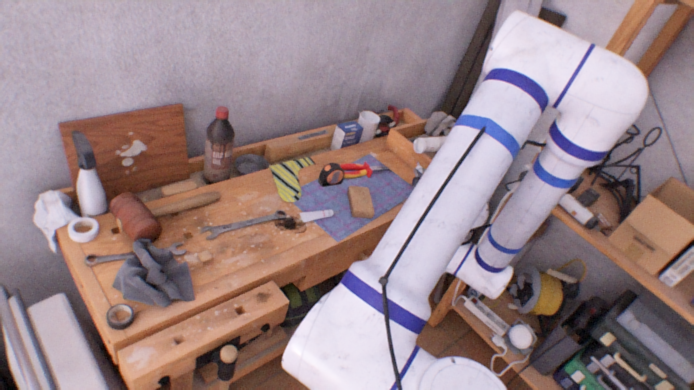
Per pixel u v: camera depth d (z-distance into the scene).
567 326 1.950
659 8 1.576
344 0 1.348
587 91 0.725
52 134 1.040
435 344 2.114
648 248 1.401
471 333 2.216
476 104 0.757
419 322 0.710
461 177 0.722
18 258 1.196
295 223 1.235
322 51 1.427
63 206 1.052
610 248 1.465
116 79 1.053
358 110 1.713
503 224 1.016
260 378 1.781
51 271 1.297
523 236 1.005
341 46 1.466
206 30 1.124
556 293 1.932
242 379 1.760
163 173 1.255
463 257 1.163
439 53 1.855
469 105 0.775
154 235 1.045
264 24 1.223
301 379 0.720
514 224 0.989
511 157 0.749
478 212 0.745
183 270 0.989
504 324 1.981
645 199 1.367
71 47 0.945
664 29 1.539
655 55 1.582
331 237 1.232
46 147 1.051
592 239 1.478
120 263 1.003
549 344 1.789
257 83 1.346
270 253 1.136
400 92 1.854
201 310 0.998
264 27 1.230
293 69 1.395
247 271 1.077
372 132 1.646
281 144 1.460
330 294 0.745
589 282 2.068
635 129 1.747
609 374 1.627
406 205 0.759
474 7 1.796
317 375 0.693
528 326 1.891
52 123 1.023
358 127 1.572
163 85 1.146
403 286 0.704
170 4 1.025
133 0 0.963
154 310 0.942
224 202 1.224
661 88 1.643
